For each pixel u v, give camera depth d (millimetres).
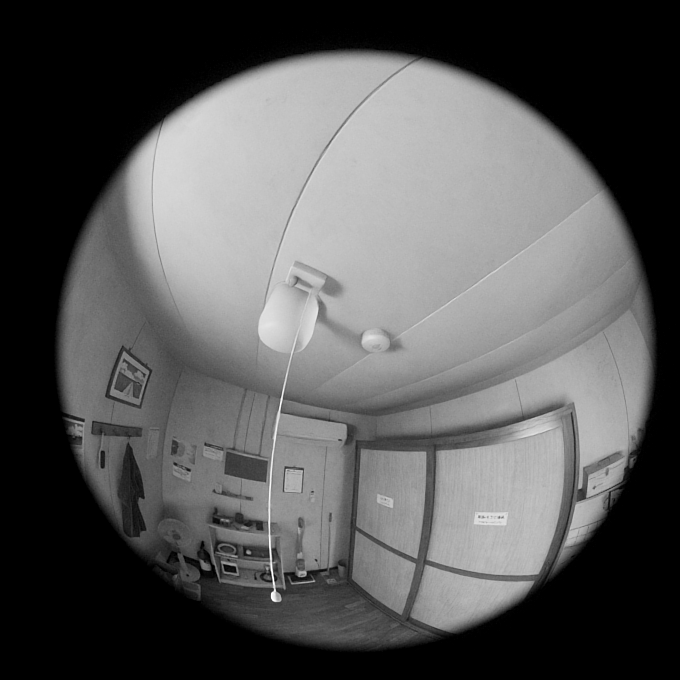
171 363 948
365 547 862
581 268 156
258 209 229
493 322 476
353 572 725
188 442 953
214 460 1046
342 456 1804
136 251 171
